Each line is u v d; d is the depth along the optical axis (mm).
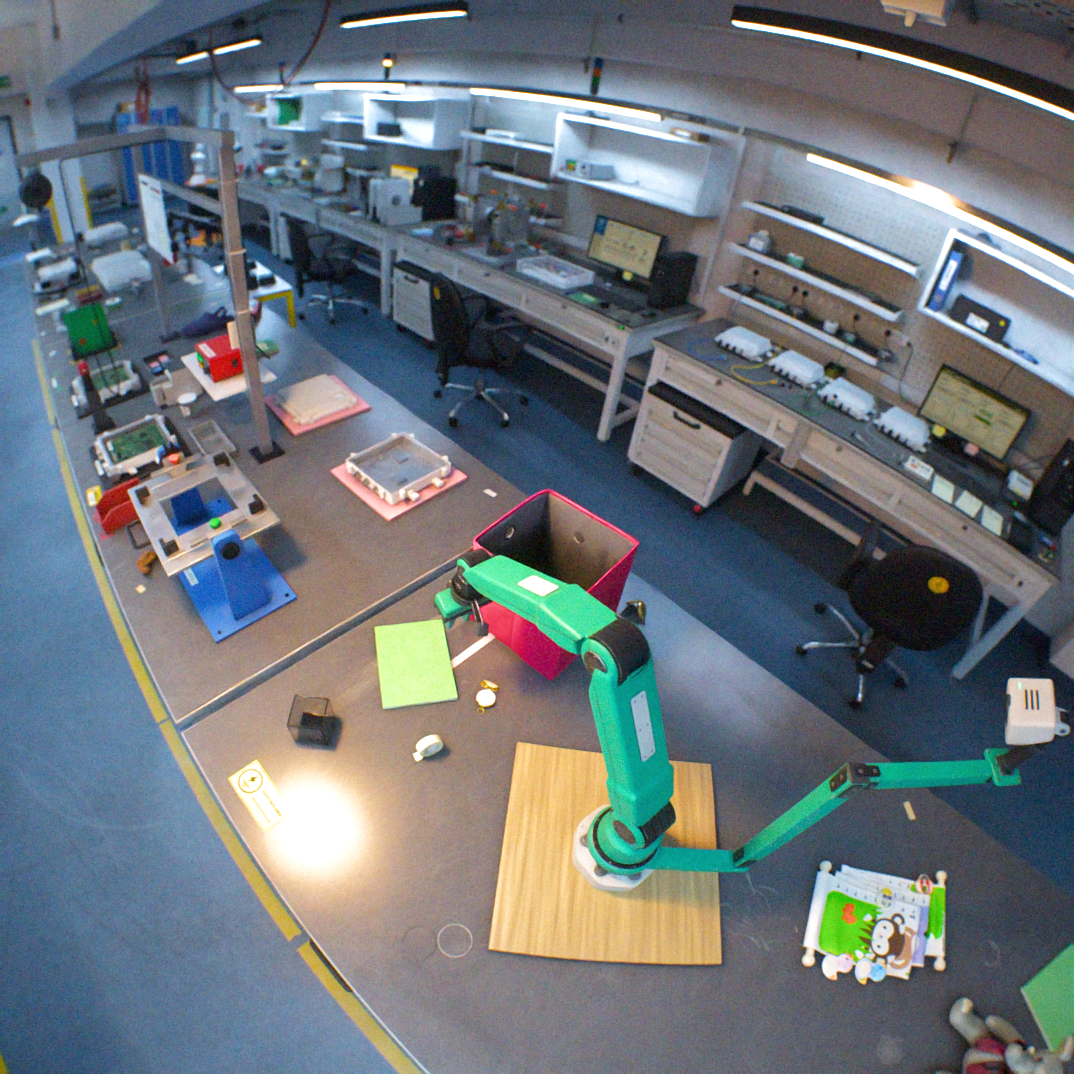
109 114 6861
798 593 2877
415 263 4081
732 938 908
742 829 1085
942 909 926
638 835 815
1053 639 2698
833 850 1057
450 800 1061
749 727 1281
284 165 6306
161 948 1262
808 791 1164
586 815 1063
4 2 2541
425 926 868
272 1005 1233
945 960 862
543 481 3265
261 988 1262
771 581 2916
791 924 932
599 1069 714
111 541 1389
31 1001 1000
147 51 2373
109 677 1903
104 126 6765
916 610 1909
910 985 827
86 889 1313
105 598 2172
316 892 875
